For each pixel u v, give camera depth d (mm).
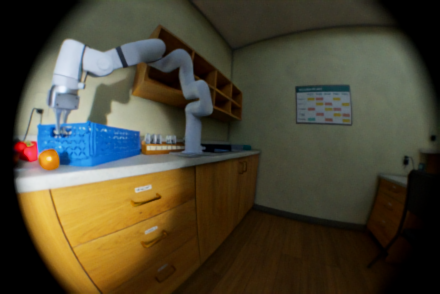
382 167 713
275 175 1387
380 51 563
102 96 445
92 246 167
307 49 1034
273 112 1361
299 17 828
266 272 608
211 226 682
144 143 557
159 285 326
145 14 480
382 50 546
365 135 814
